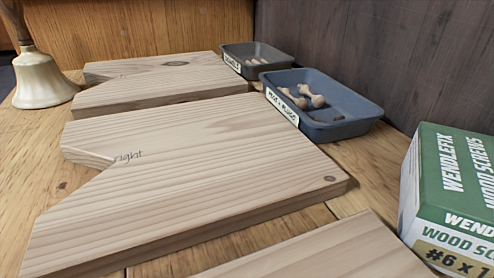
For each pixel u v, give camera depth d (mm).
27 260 145
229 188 195
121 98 321
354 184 228
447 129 209
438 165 170
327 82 359
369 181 231
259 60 512
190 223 168
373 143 281
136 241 156
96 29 495
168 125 269
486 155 180
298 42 461
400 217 188
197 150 233
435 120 265
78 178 229
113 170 209
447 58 243
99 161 230
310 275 140
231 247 175
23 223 188
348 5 340
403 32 278
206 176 205
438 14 242
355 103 313
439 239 151
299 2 435
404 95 292
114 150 232
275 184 199
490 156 179
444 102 253
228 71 406
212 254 171
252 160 223
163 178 202
